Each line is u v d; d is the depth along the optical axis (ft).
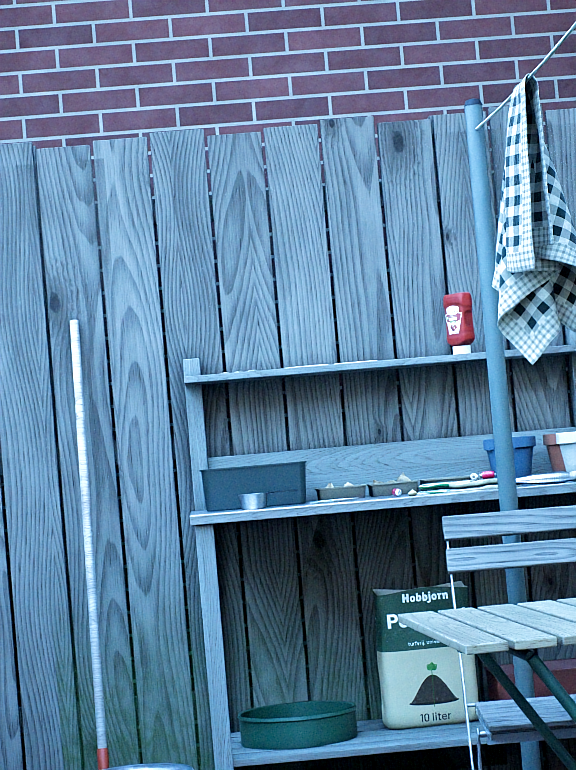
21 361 16.936
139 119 17.876
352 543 16.998
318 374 16.938
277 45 17.970
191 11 17.947
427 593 16.148
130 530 16.911
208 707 16.871
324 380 17.053
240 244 17.075
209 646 15.181
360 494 16.392
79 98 17.859
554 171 11.105
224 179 17.096
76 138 17.840
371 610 16.977
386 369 17.084
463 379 17.112
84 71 17.873
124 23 17.912
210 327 17.028
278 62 17.963
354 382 17.065
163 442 16.961
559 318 11.309
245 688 16.893
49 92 17.849
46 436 16.915
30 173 17.017
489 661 10.221
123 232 17.031
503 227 11.241
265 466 16.023
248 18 17.969
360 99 17.983
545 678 8.590
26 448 16.902
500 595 17.037
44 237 16.996
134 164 17.064
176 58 17.919
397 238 17.143
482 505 17.067
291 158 17.133
